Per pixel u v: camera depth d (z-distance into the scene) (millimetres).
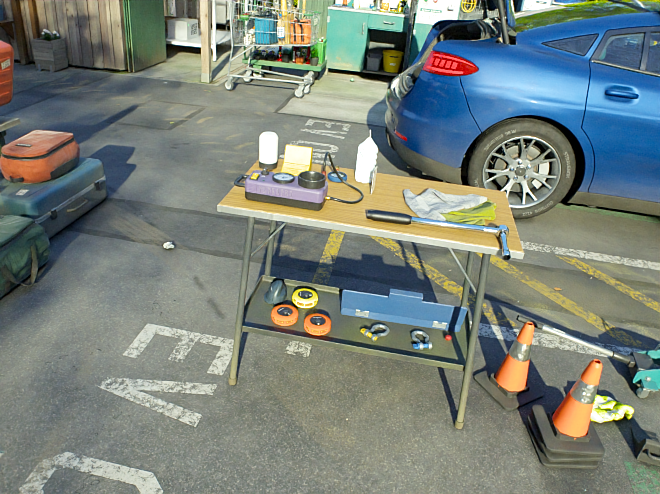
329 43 6929
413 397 2011
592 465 1767
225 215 3221
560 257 3104
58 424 1752
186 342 2177
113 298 2397
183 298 2444
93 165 3066
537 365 2231
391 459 1750
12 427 1720
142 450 1695
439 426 1893
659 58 3876
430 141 3403
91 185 3055
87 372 1977
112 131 4427
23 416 1765
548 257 3094
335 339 1905
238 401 1920
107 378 1959
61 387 1898
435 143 3391
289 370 2086
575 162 3269
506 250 1468
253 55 6364
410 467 1727
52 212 2729
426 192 1770
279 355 2158
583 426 1740
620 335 2464
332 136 4773
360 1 7152
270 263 2167
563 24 3161
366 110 5688
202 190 3516
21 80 5729
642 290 2849
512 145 3380
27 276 2437
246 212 1600
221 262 2747
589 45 3097
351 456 1748
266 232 3075
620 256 3184
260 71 6481
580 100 3073
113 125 4569
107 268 2607
